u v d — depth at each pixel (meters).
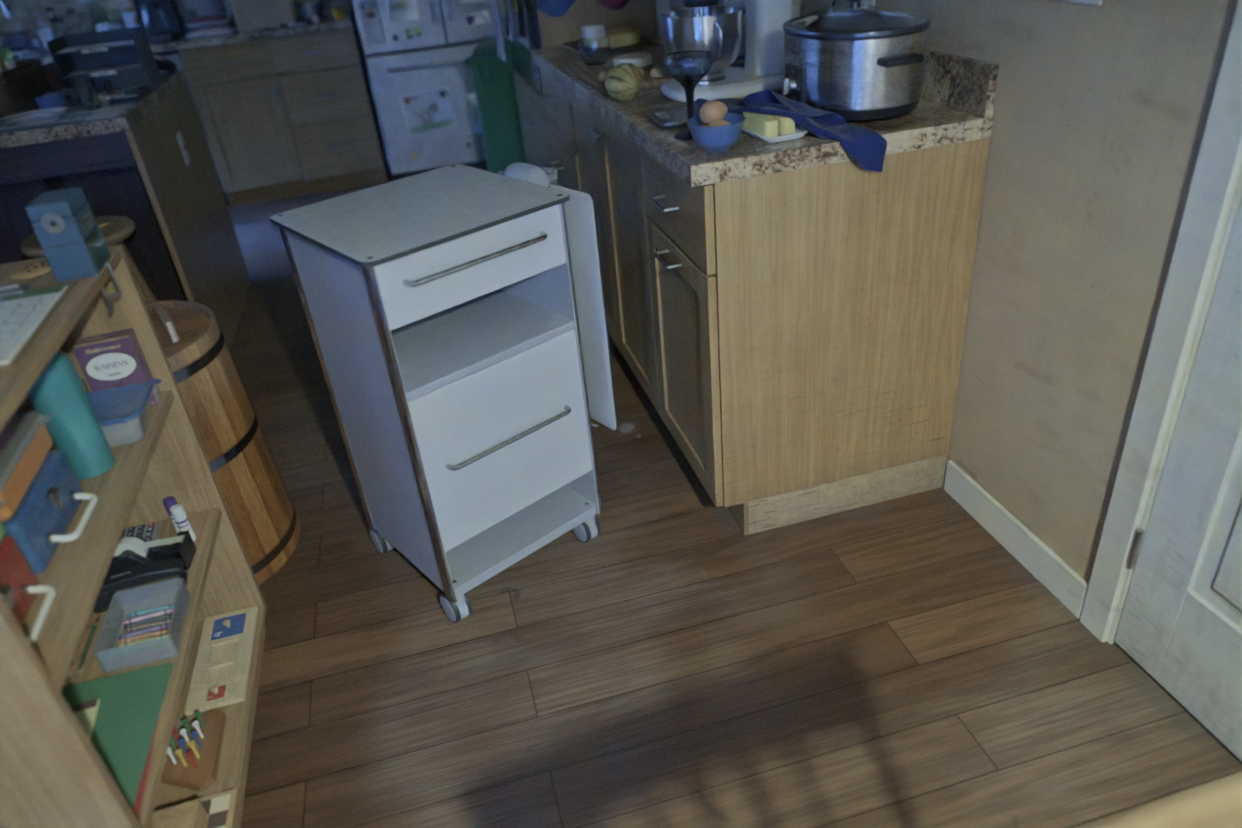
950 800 1.463
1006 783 1.481
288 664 1.870
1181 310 1.374
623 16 3.160
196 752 1.548
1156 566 1.561
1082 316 1.609
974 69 1.731
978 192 1.810
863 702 1.652
